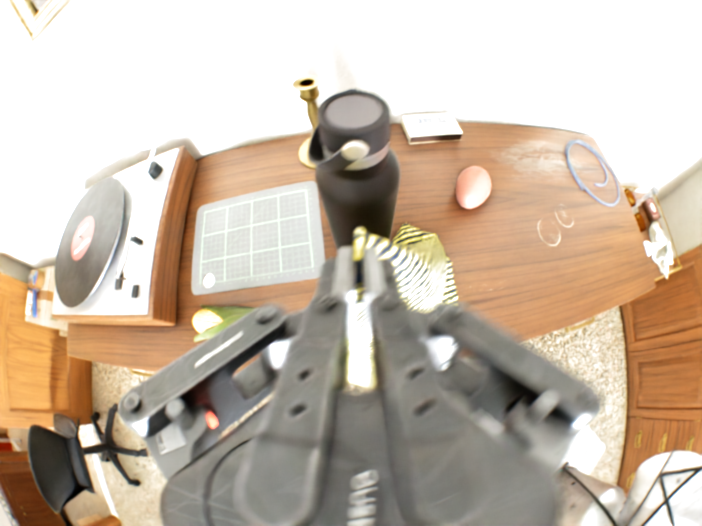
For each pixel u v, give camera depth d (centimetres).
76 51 15.6
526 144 46.5
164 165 40.7
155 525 75.5
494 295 36.9
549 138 47.2
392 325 7.2
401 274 19.0
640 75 23.3
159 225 36.4
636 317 88.4
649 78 22.3
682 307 52.4
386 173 19.9
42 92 16.8
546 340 108.8
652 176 62.1
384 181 20.0
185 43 25.7
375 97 16.0
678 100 21.1
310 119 38.8
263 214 43.7
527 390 5.1
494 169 44.4
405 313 7.6
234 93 38.1
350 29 29.8
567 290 35.9
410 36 31.2
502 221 40.8
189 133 44.0
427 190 43.5
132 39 20.5
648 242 54.1
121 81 26.5
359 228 13.6
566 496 18.9
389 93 43.0
